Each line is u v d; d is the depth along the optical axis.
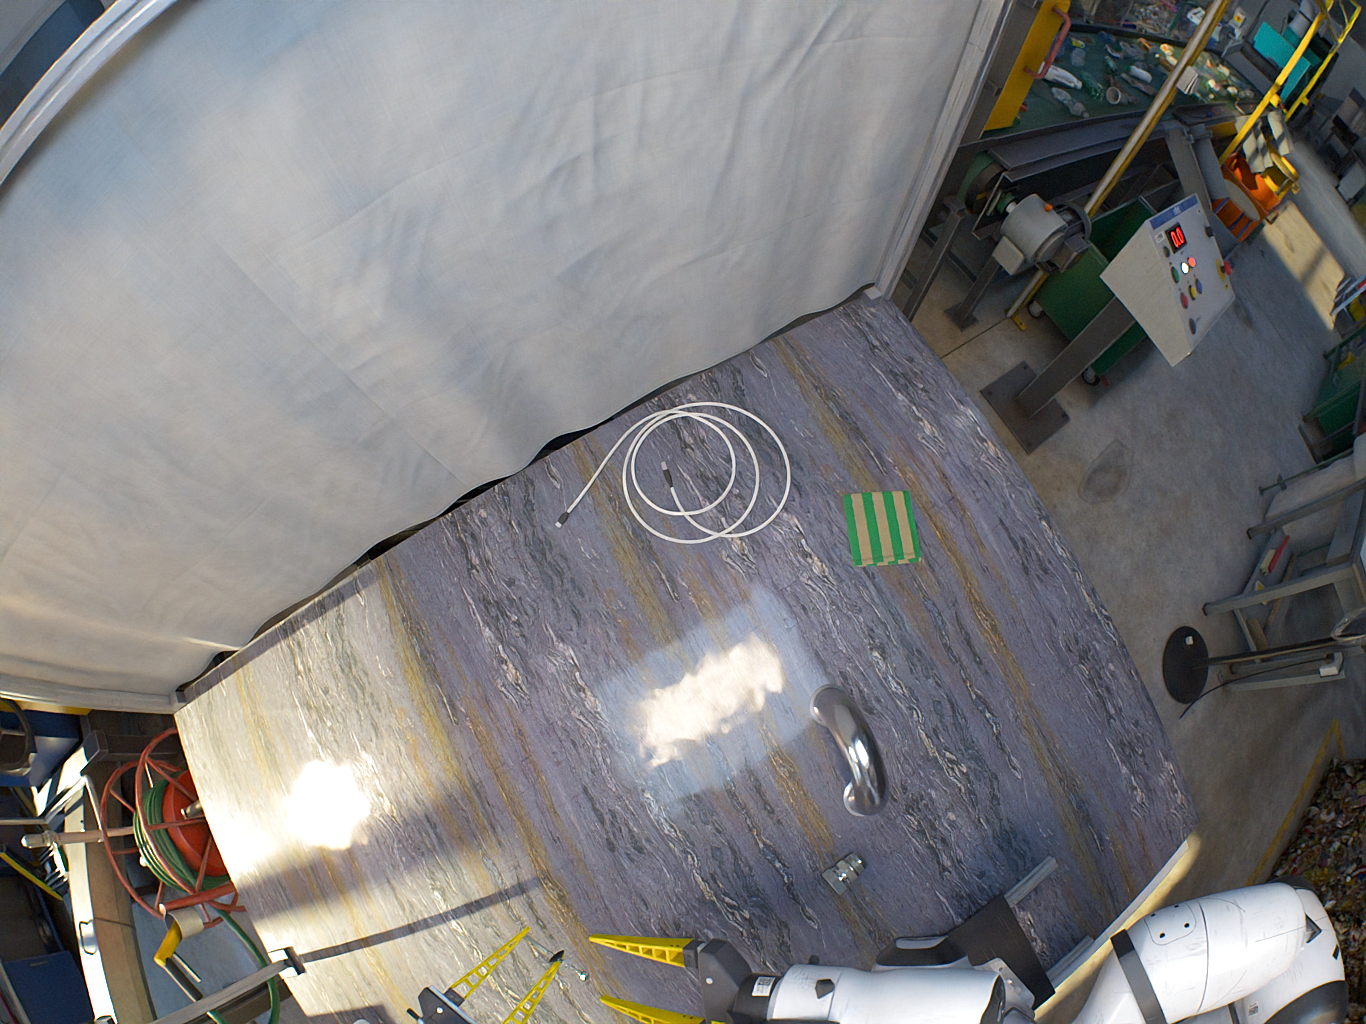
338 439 0.561
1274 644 1.601
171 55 0.138
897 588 0.816
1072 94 1.429
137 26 0.090
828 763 0.738
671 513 0.843
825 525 0.846
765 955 0.645
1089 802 0.699
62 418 0.253
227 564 0.586
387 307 0.450
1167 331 0.995
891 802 0.718
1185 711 1.534
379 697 0.757
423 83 0.287
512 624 0.798
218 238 0.280
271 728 0.729
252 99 0.209
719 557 0.831
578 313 0.637
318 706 0.747
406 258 0.422
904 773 0.731
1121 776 0.708
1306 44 0.781
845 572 0.824
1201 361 2.054
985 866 0.678
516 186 0.425
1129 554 1.746
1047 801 0.705
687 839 0.705
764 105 0.469
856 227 0.764
